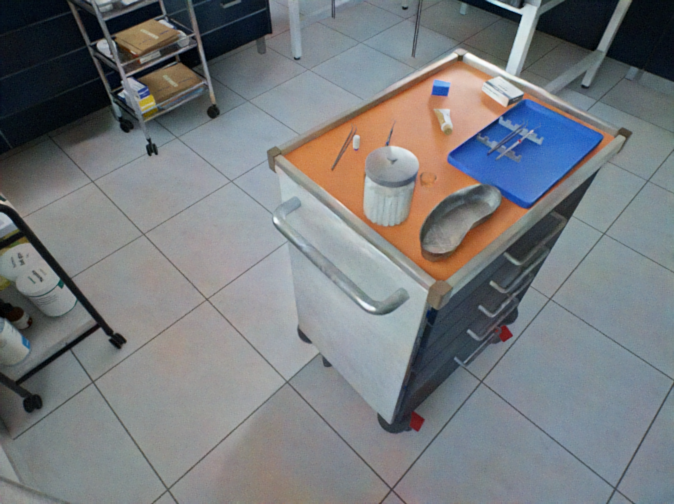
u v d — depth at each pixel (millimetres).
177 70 2229
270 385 1472
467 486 1287
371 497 1270
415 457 1336
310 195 841
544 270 1756
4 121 1930
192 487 1286
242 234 1871
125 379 1485
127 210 1956
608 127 938
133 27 2000
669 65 2360
